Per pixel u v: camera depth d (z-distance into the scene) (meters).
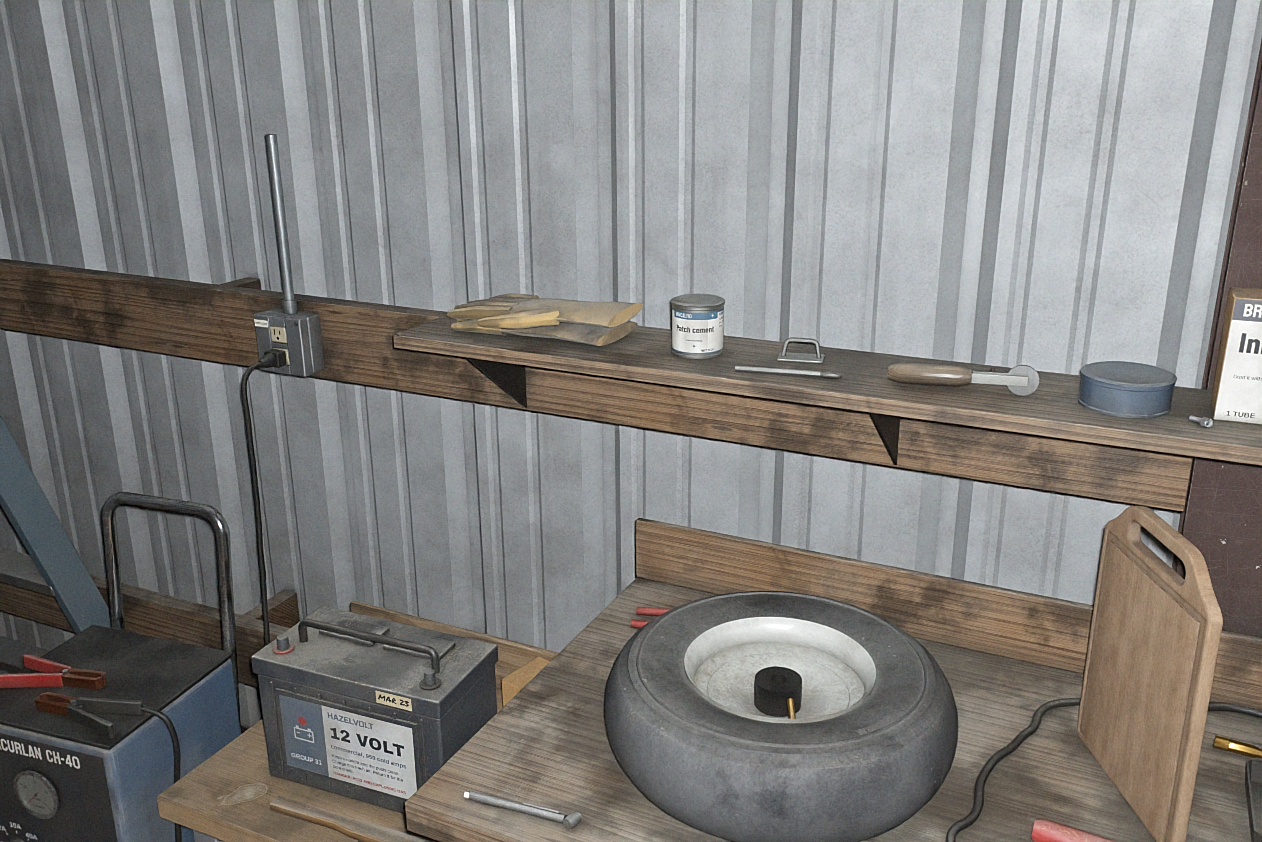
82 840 1.775
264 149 2.174
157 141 2.288
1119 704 1.291
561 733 1.411
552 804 1.283
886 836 1.230
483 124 1.948
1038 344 1.652
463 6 1.897
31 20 2.339
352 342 1.960
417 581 2.338
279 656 1.714
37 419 2.762
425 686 1.625
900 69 1.622
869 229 1.714
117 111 2.311
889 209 1.688
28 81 2.395
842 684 1.359
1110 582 1.303
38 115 2.413
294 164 2.159
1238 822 1.251
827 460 1.853
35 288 2.279
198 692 1.861
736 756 1.174
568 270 1.960
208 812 1.708
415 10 1.942
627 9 1.773
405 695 1.614
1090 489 1.483
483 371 1.706
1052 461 1.494
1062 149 1.561
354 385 2.254
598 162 1.909
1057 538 1.730
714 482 1.959
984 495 1.755
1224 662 1.443
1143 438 1.243
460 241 2.079
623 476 2.038
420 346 1.643
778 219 1.801
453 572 2.292
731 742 1.185
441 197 2.056
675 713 1.229
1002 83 1.590
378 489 2.309
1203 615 1.114
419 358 1.906
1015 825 1.246
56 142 2.414
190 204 2.323
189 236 2.340
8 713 1.771
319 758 1.723
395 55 1.984
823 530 1.894
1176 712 1.169
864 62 1.641
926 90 1.615
